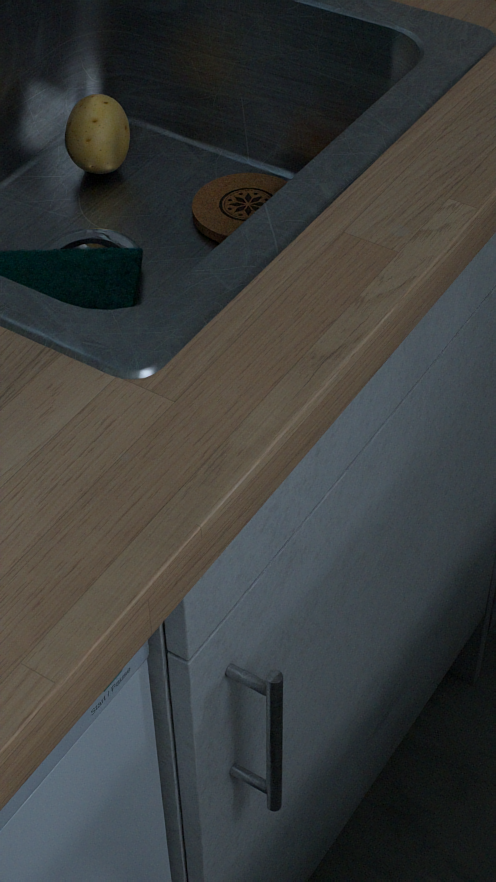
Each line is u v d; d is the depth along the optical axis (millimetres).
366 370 849
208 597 874
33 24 1224
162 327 837
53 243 1189
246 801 1105
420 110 1013
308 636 1079
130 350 822
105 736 887
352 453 1006
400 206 929
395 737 1473
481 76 1055
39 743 655
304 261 886
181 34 1242
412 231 908
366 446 1030
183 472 751
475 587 1531
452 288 1063
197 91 1269
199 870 1084
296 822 1261
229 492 740
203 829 1039
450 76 1047
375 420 1023
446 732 1691
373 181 951
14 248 1187
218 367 813
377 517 1117
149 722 941
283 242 896
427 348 1065
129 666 868
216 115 1272
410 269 878
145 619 706
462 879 1545
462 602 1503
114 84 1315
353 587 1133
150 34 1262
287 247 897
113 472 752
